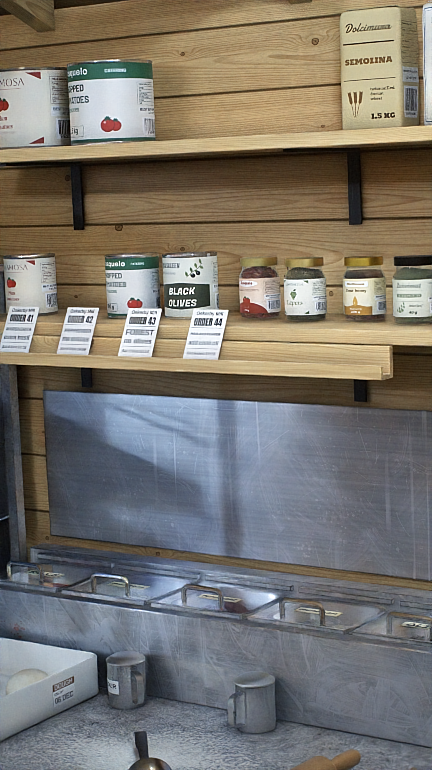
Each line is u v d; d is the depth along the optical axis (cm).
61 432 322.6
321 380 287.3
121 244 308.6
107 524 319.0
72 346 282.2
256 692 261.8
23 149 285.5
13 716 265.9
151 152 269.8
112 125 282.2
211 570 297.6
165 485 309.5
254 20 285.3
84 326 282.3
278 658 267.8
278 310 275.4
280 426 292.8
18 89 291.9
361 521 285.7
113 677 277.2
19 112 292.4
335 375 250.3
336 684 261.9
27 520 331.8
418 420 276.6
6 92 292.9
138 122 284.0
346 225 280.2
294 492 293.0
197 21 292.1
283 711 268.6
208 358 265.4
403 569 282.2
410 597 274.2
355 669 259.5
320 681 263.6
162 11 296.1
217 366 262.7
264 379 294.1
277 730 264.0
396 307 256.5
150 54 298.9
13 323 291.7
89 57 307.0
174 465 307.7
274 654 268.1
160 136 300.1
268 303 273.7
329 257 283.0
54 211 316.9
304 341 257.7
